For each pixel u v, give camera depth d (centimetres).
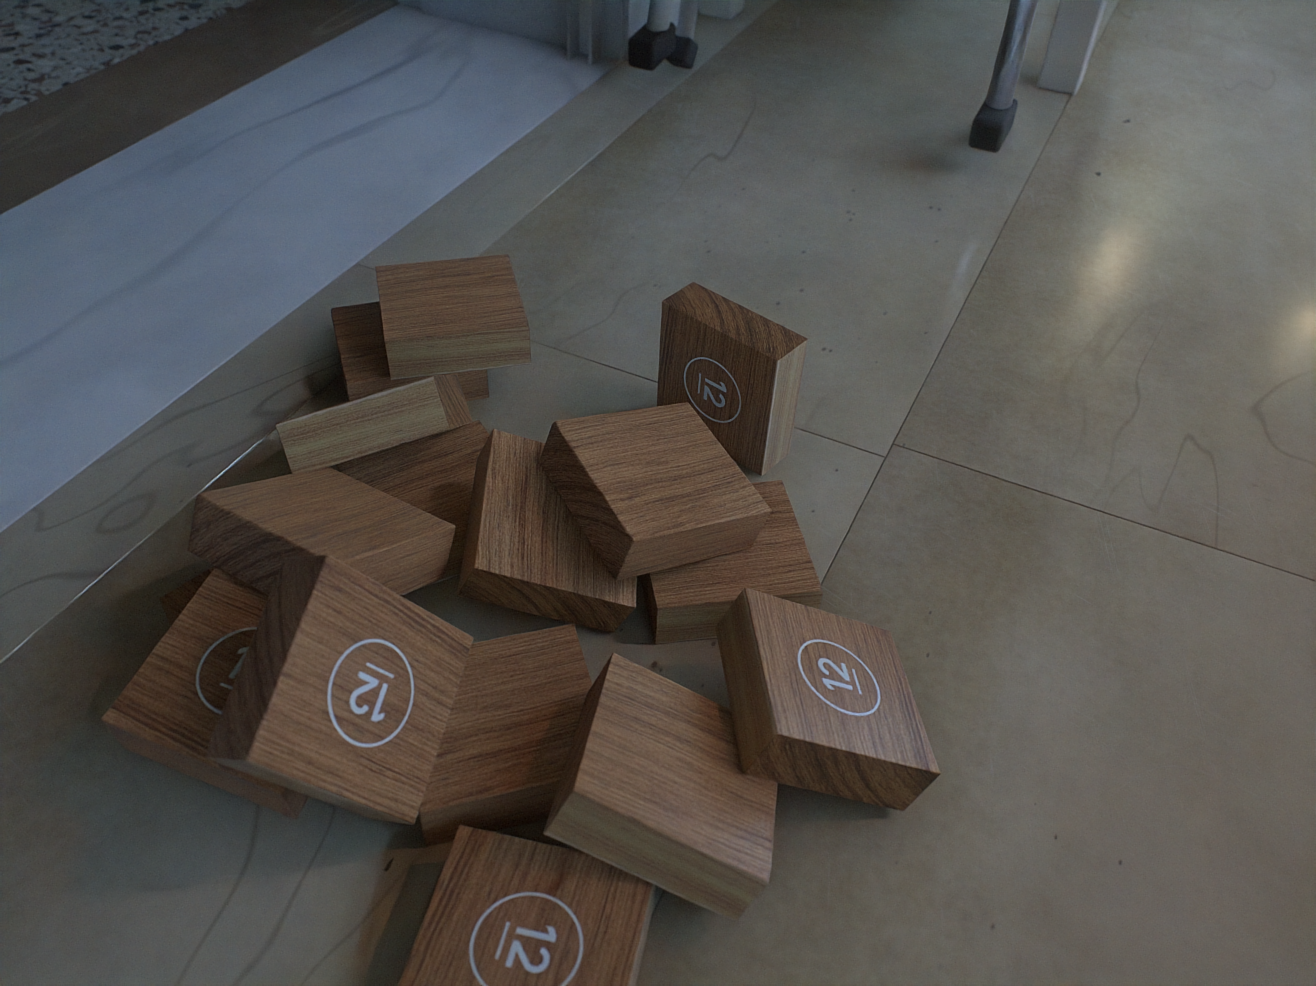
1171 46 140.6
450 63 127.8
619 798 50.6
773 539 69.2
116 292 91.8
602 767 51.5
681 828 50.9
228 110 116.8
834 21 142.2
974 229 105.0
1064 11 123.4
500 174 109.1
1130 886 56.9
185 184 105.2
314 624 50.8
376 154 111.1
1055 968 53.6
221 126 114.1
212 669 56.2
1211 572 73.4
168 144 110.8
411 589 62.8
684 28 125.5
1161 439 83.3
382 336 83.1
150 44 128.4
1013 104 110.1
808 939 54.2
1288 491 79.6
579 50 131.3
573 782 50.4
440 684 56.4
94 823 57.1
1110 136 120.9
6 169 105.9
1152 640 68.9
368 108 118.5
